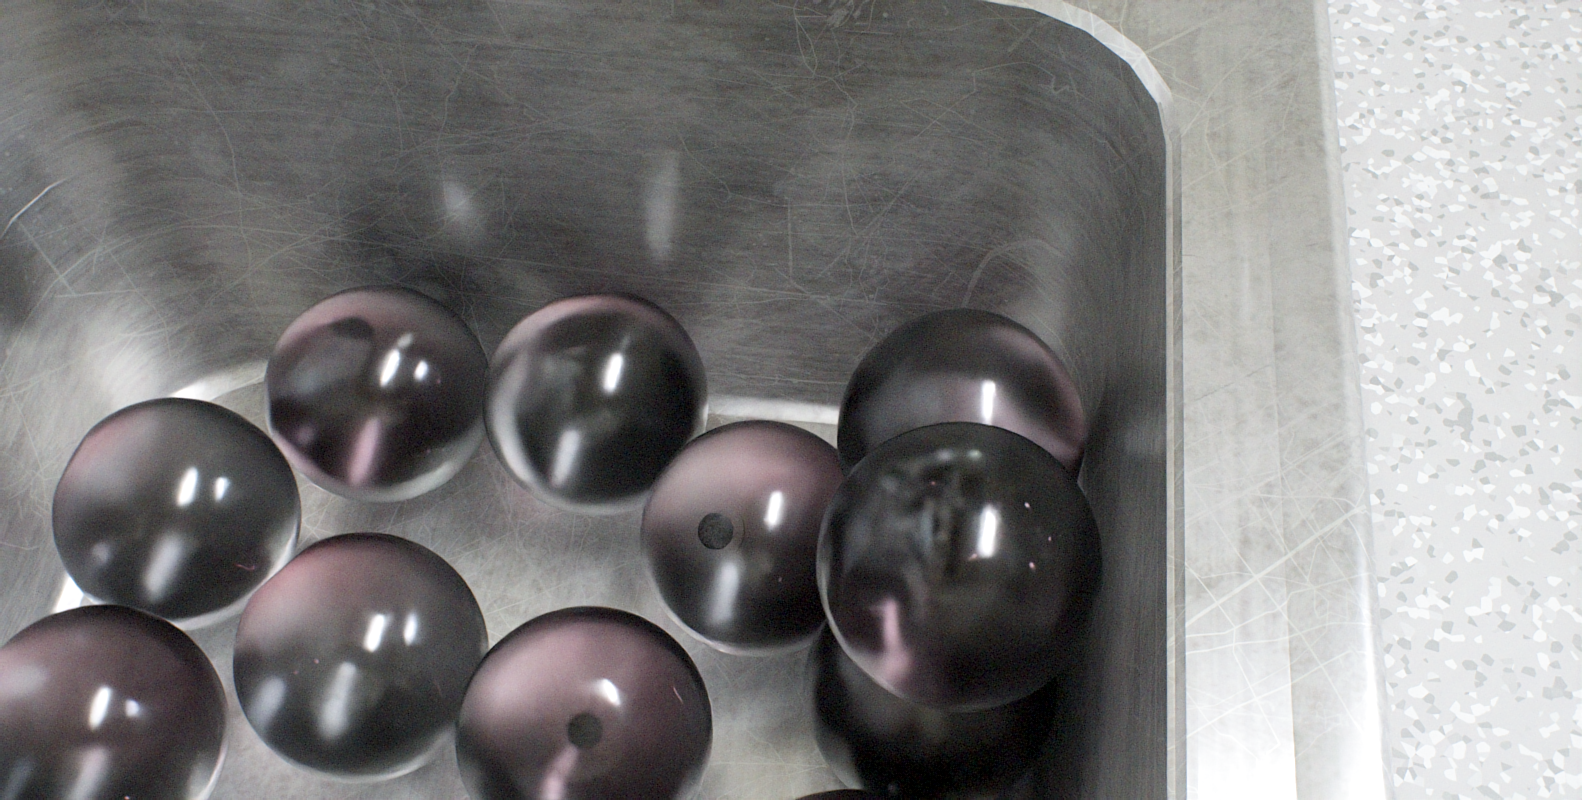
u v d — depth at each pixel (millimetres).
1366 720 296
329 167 492
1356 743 294
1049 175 449
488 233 506
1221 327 350
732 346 534
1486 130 385
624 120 463
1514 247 364
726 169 473
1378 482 330
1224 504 325
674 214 490
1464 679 305
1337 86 394
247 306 547
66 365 513
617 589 514
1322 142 378
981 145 453
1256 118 386
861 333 521
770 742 483
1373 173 378
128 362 538
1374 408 340
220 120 483
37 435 501
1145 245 398
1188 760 294
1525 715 300
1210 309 353
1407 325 352
